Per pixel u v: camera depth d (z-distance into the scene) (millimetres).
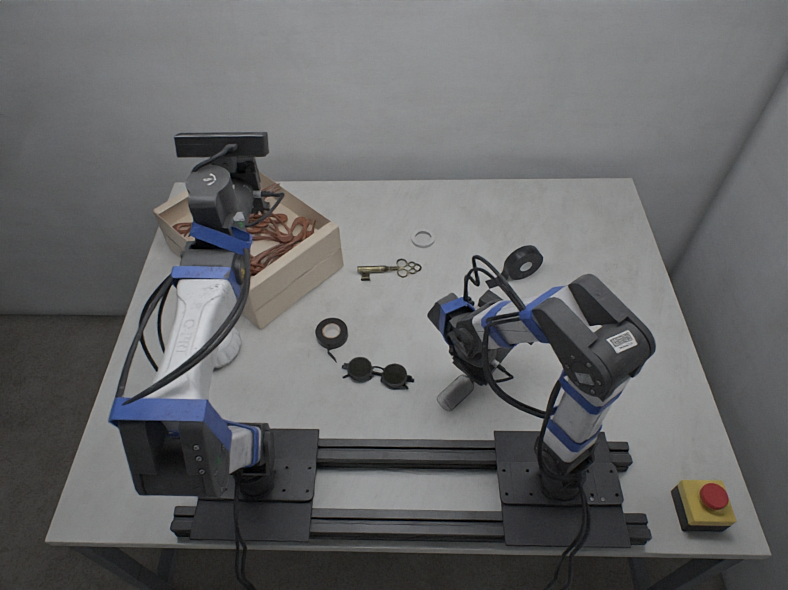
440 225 1432
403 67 1359
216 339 643
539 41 1297
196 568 1641
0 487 1809
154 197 1717
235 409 1141
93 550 1079
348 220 1455
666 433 1078
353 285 1324
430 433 1095
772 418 1366
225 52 1347
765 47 1288
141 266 1971
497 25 1272
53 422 1941
